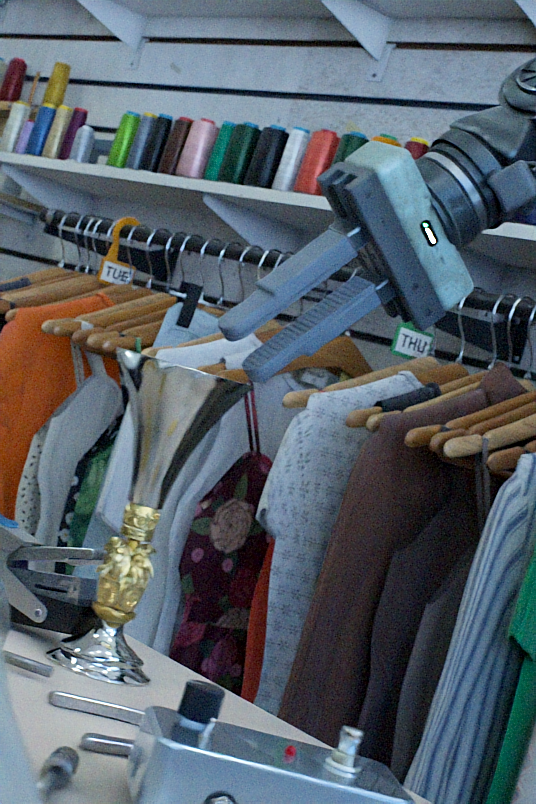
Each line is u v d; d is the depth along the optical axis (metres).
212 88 3.021
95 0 3.153
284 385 2.184
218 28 3.043
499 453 1.672
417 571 1.804
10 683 0.788
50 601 0.905
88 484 2.275
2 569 0.929
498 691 1.663
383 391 1.948
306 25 2.841
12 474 2.473
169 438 0.863
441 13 2.546
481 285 2.338
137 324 2.379
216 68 3.020
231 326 0.942
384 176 0.942
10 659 0.813
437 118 2.538
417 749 1.774
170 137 2.699
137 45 3.236
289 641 1.930
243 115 2.925
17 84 3.480
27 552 0.925
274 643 1.926
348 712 1.835
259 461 2.118
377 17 2.646
